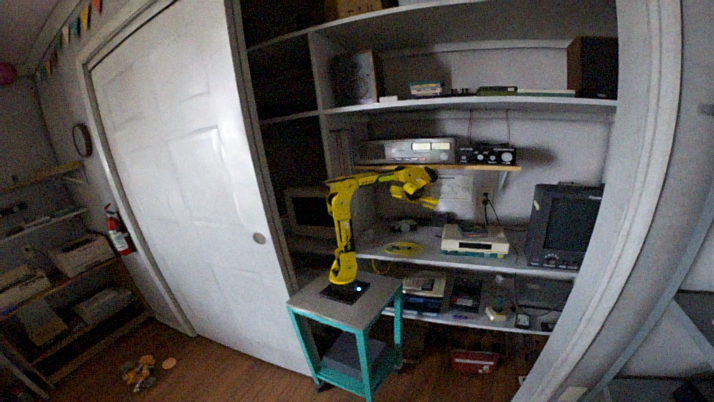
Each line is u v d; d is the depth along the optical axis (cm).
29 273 125.0
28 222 134.3
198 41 64.9
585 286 59.2
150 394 121.9
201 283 130.7
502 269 93.3
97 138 105.4
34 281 113.9
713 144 29.0
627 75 36.2
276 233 95.2
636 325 52.3
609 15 47.9
